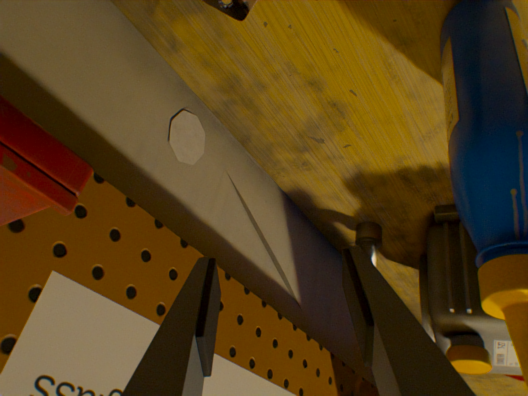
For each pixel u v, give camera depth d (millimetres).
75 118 278
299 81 345
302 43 317
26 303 207
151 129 331
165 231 289
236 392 311
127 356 245
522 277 179
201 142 375
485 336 384
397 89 334
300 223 491
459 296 382
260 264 411
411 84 328
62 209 118
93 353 228
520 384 815
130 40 332
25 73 256
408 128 363
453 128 224
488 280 190
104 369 232
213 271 122
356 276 114
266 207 440
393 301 103
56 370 211
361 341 106
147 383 87
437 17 283
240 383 317
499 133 195
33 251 215
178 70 360
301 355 393
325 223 501
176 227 331
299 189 459
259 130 399
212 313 114
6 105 111
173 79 364
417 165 396
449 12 273
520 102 202
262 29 314
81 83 287
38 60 265
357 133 378
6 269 203
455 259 404
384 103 347
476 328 375
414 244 502
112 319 242
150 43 344
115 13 325
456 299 381
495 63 221
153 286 271
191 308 107
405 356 88
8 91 245
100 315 236
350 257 122
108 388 231
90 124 286
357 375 476
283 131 394
